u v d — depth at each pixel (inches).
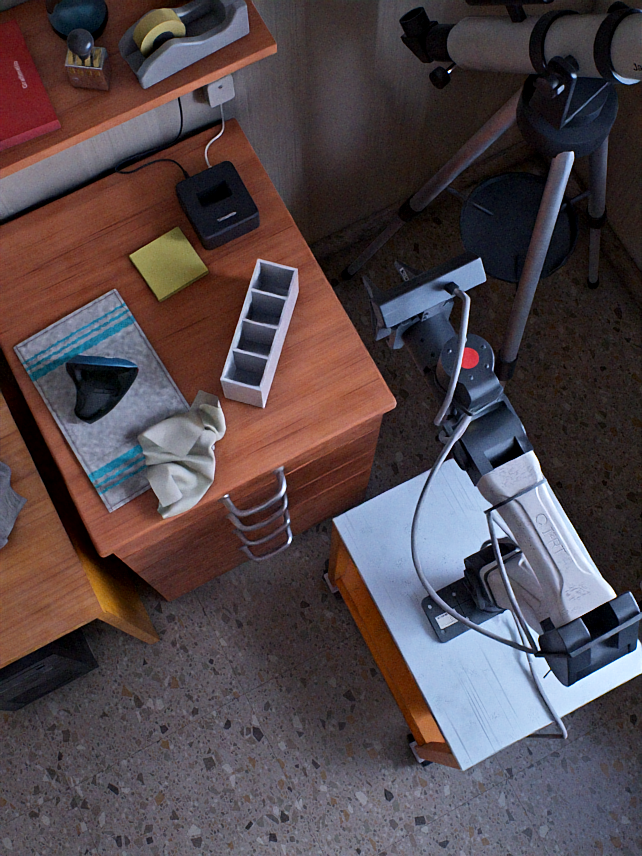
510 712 59.56
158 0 51.84
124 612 73.99
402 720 86.93
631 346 95.51
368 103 77.38
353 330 64.92
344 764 86.02
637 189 87.91
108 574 75.77
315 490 77.44
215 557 81.51
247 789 85.52
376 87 75.90
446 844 84.41
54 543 62.23
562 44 52.93
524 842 84.45
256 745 86.42
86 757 86.18
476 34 58.61
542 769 85.91
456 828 84.73
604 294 96.84
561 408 93.98
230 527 74.33
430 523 62.41
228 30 50.07
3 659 60.47
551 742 86.47
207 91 64.55
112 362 61.80
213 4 50.60
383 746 86.39
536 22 54.54
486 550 56.75
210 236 64.66
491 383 44.28
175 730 86.73
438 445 93.09
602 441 93.17
